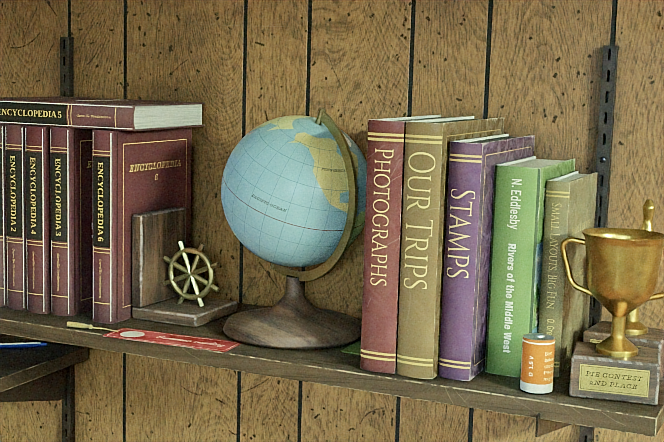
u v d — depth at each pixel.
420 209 1.185
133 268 1.448
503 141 1.241
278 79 1.530
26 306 1.491
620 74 1.334
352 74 1.482
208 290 1.465
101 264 1.420
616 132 1.344
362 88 1.478
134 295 1.453
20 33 1.709
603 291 1.139
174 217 1.506
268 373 1.276
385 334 1.220
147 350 1.345
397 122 1.186
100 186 1.407
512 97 1.393
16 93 1.725
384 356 1.224
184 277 1.479
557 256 1.217
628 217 1.349
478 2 1.398
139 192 1.457
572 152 1.369
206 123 1.586
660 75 1.315
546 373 1.160
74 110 1.418
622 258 1.121
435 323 1.202
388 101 1.465
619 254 1.121
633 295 1.130
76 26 1.663
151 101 1.531
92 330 1.389
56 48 1.683
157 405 1.679
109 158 1.398
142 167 1.459
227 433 1.631
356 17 1.470
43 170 1.447
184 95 1.597
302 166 1.289
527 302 1.215
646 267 1.125
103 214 1.410
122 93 1.642
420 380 1.205
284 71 1.524
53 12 1.678
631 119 1.335
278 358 1.280
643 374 1.132
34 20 1.695
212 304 1.487
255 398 1.604
